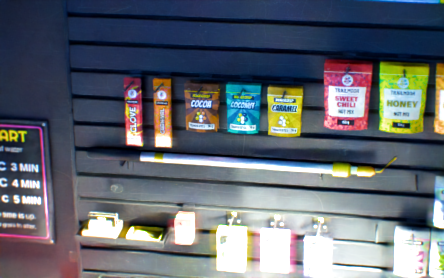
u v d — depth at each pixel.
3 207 2.837
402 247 2.622
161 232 2.745
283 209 2.698
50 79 2.693
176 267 2.809
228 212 2.722
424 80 2.446
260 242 2.742
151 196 2.745
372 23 2.489
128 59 2.618
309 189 2.669
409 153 2.588
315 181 2.655
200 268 2.798
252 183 2.703
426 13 2.457
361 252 2.705
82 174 2.772
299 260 2.744
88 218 2.799
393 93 2.460
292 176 2.660
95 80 2.653
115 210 2.777
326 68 2.469
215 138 2.657
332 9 2.490
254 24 2.534
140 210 2.765
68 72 2.655
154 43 2.609
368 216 2.683
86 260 2.846
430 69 2.504
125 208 2.770
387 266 2.708
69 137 2.744
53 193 2.811
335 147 2.614
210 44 2.570
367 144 2.597
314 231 2.702
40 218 2.831
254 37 2.545
